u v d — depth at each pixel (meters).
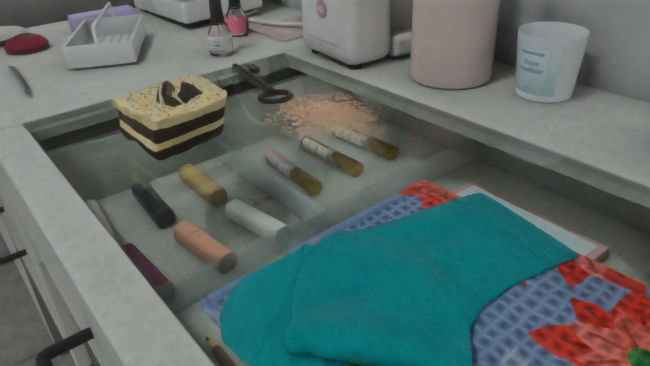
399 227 0.338
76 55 0.644
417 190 0.380
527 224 0.336
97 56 0.649
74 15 0.803
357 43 0.591
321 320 0.259
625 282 0.290
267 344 0.260
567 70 0.489
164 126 0.420
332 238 0.319
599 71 0.529
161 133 0.422
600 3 0.506
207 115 0.444
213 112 0.447
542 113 0.490
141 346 0.269
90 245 0.344
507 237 0.325
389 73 0.599
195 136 0.448
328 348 0.246
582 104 0.503
